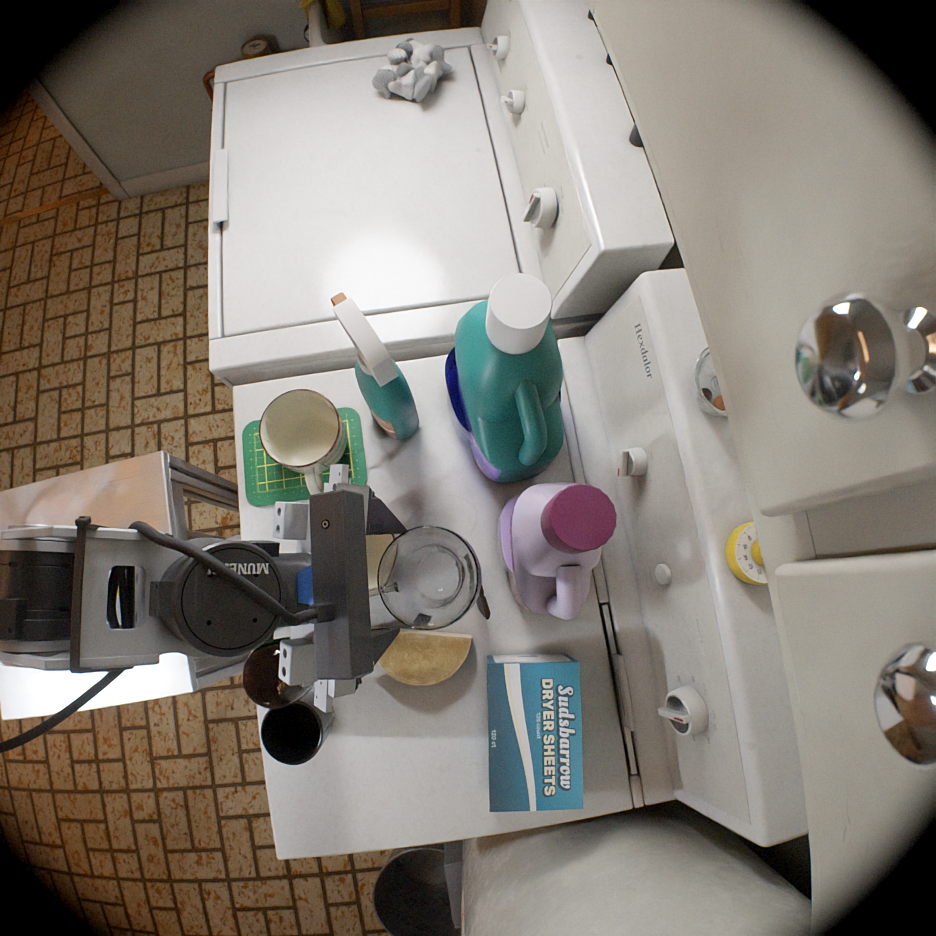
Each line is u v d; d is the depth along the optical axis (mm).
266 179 849
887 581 134
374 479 742
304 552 408
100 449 1699
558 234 732
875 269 122
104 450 1698
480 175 849
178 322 1794
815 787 173
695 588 585
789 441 172
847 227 129
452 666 662
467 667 690
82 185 1931
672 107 205
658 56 205
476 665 690
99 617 259
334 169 852
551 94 693
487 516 731
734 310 193
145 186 1872
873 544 157
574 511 456
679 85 195
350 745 669
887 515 149
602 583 712
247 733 1518
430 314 794
